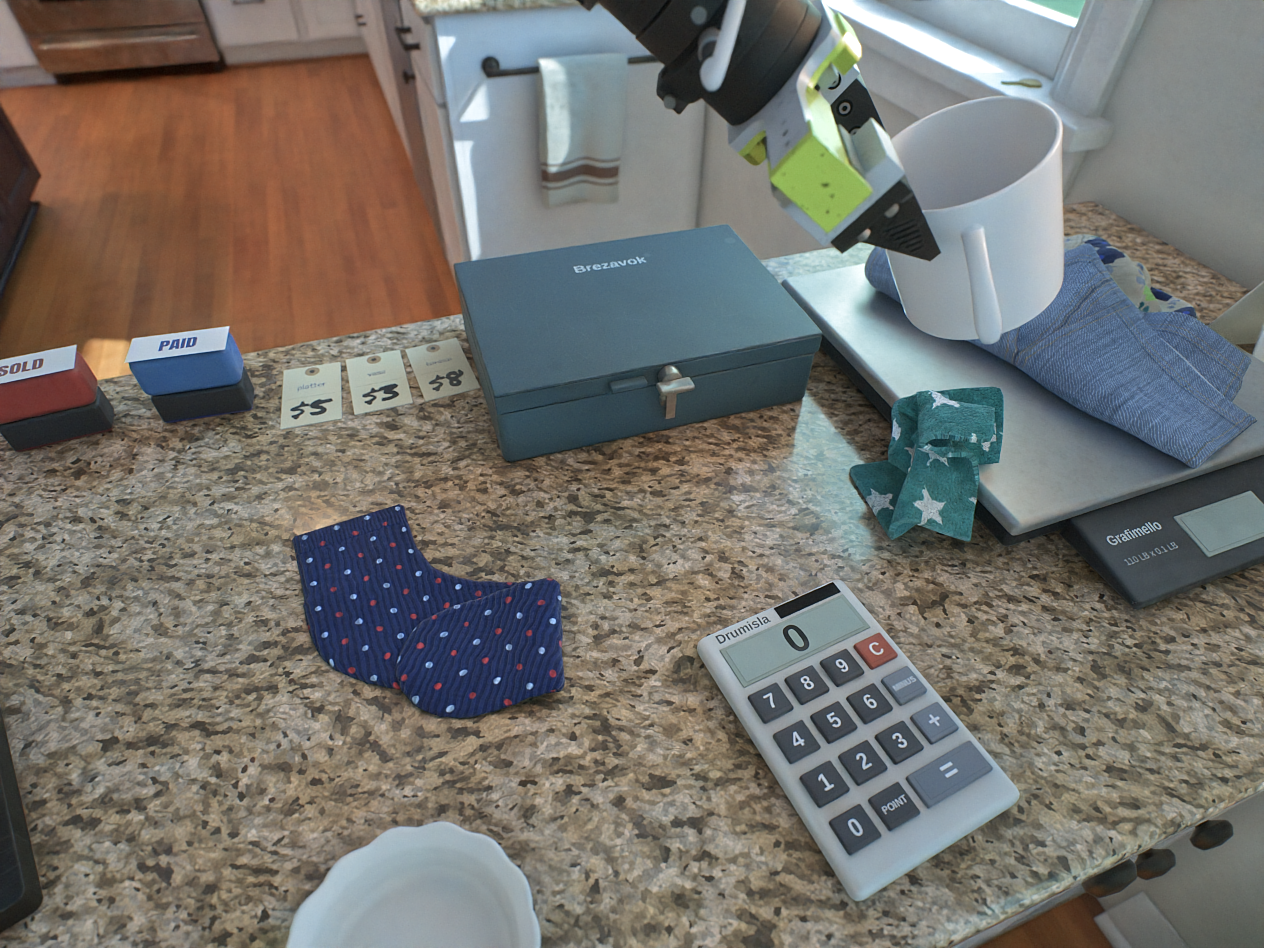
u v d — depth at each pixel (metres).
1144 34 0.780
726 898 0.342
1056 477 0.485
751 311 0.567
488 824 0.362
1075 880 0.356
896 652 0.414
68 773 0.374
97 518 0.493
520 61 1.536
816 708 0.392
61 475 0.520
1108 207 0.864
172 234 2.555
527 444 0.530
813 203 0.270
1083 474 0.488
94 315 2.203
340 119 3.319
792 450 0.556
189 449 0.541
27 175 2.500
